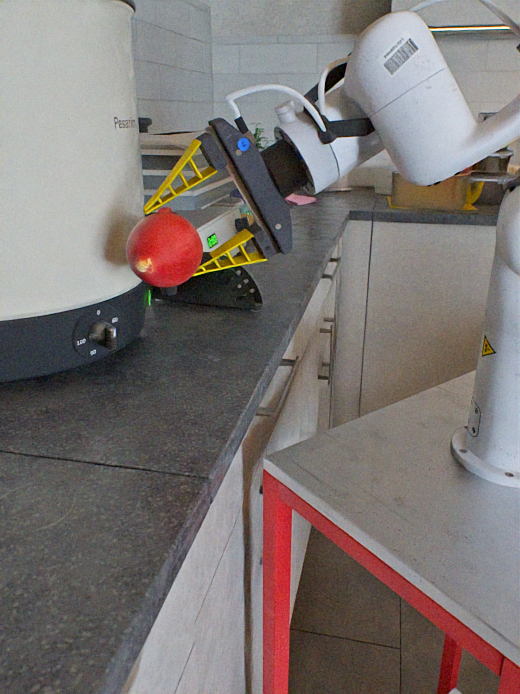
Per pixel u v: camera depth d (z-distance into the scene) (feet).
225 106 7.654
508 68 6.834
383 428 2.313
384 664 4.456
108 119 1.989
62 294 1.996
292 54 7.262
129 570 1.272
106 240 2.079
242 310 2.917
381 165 7.508
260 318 2.806
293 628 4.755
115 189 2.077
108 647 1.092
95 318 2.127
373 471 2.038
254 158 1.796
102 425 1.852
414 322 6.164
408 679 4.341
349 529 1.798
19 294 1.918
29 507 1.472
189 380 2.161
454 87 1.595
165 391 2.076
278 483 2.082
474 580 1.570
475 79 6.944
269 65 7.363
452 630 1.542
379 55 1.545
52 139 1.832
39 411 1.937
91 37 1.862
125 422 1.870
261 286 3.314
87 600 1.195
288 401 3.394
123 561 1.297
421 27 1.550
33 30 1.713
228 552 2.219
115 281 2.158
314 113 1.720
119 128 2.055
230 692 2.466
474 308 5.979
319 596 5.065
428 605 1.595
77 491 1.533
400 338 6.260
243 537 2.466
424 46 1.547
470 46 6.835
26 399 2.016
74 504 1.483
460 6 5.751
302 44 7.198
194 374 2.210
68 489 1.541
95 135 1.947
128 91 2.102
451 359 6.225
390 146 1.672
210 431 1.820
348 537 1.818
